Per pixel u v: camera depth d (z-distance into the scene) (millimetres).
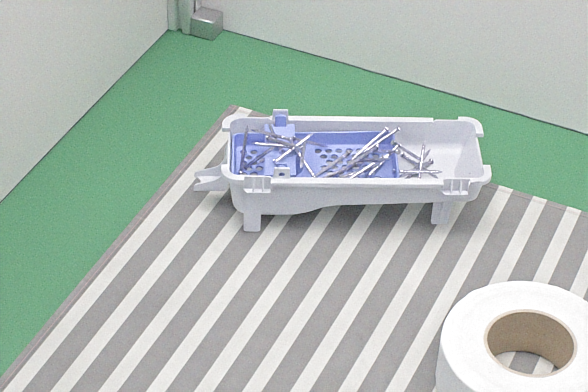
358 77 1571
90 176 1425
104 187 1412
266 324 1268
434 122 1391
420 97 1545
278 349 1245
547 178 1443
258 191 1323
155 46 1608
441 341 1184
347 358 1238
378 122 1390
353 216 1386
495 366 1161
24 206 1386
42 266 1320
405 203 1404
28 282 1302
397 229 1373
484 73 1515
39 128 1420
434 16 1498
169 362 1229
